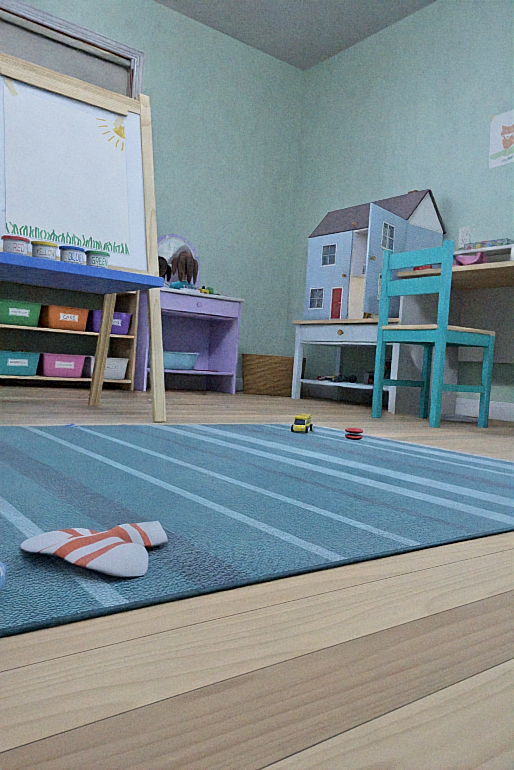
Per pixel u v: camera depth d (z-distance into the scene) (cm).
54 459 114.6
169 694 38.6
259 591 56.8
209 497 91.7
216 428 184.8
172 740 34.0
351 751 34.1
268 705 38.1
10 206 176.4
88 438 145.2
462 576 65.1
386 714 38.0
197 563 61.8
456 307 335.2
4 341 343.8
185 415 225.1
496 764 34.0
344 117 424.4
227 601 53.9
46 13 345.2
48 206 183.4
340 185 424.9
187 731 34.9
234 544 69.1
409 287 261.6
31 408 212.4
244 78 429.6
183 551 65.3
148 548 65.6
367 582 61.2
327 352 428.9
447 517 89.5
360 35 407.9
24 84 185.8
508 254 317.7
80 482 96.1
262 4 380.7
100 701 37.3
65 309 329.4
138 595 52.6
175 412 234.6
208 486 99.6
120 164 201.2
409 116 378.4
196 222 413.5
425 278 254.3
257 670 42.3
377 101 400.3
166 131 395.9
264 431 185.6
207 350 420.3
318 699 39.2
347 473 121.1
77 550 57.8
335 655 45.2
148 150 208.3
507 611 56.3
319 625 50.2
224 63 419.1
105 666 41.5
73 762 31.7
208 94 413.0
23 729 34.2
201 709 37.2
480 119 338.3
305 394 443.8
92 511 79.2
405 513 90.1
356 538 75.0
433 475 126.0
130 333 357.3
